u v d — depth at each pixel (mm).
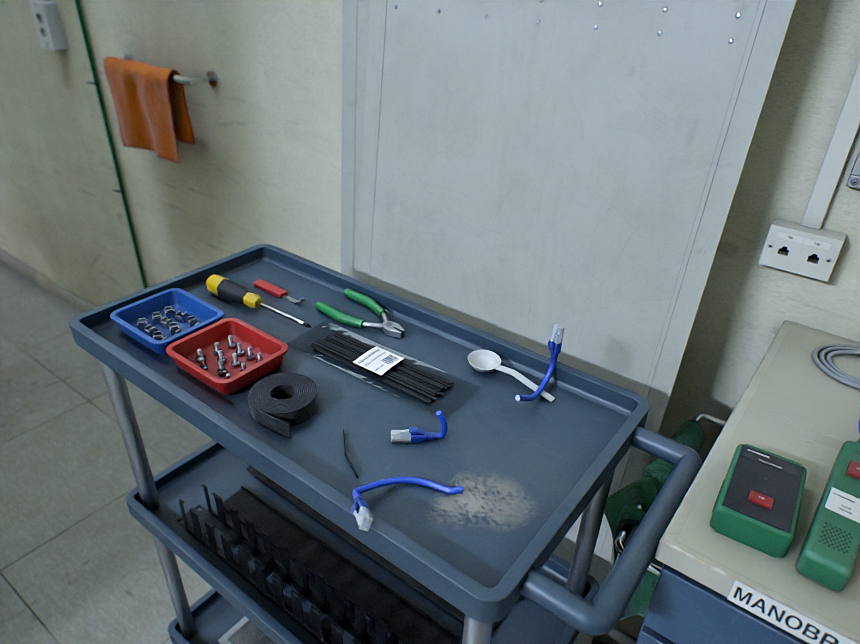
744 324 884
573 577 837
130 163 1758
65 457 1772
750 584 489
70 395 2008
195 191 1612
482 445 659
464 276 964
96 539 1536
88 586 1425
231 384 705
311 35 1158
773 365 749
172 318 854
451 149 910
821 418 666
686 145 717
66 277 2415
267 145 1363
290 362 778
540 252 872
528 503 593
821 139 740
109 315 842
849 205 749
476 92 858
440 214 956
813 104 731
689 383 974
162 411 1954
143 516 943
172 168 1635
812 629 468
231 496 1006
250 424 677
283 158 1348
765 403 685
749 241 835
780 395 698
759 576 495
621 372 852
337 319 857
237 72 1326
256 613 812
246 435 630
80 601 1393
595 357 869
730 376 928
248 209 1502
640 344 823
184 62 1423
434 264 993
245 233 1551
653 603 563
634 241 787
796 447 625
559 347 731
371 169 1013
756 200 810
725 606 514
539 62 792
